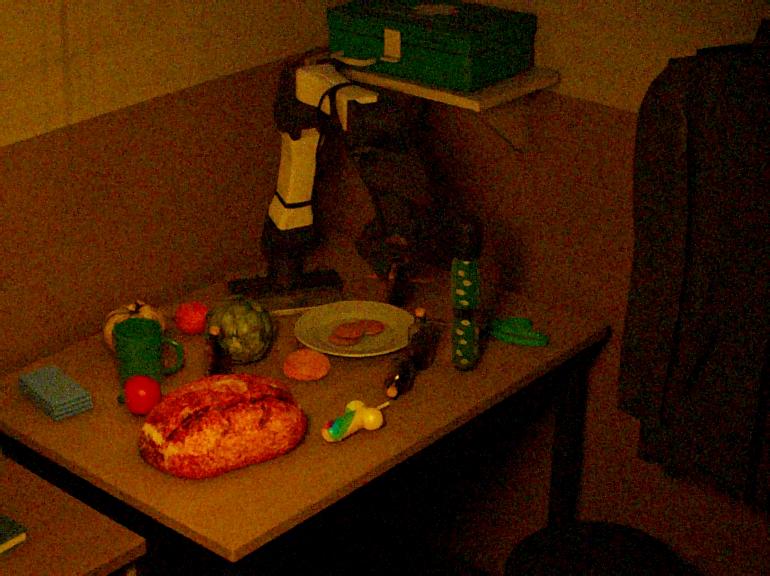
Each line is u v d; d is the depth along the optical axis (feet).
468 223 7.516
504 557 9.787
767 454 7.459
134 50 7.983
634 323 7.726
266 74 8.836
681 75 7.079
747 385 7.379
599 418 8.848
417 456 7.500
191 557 9.571
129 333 7.806
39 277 7.928
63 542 6.414
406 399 7.620
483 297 8.734
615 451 8.847
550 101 8.320
